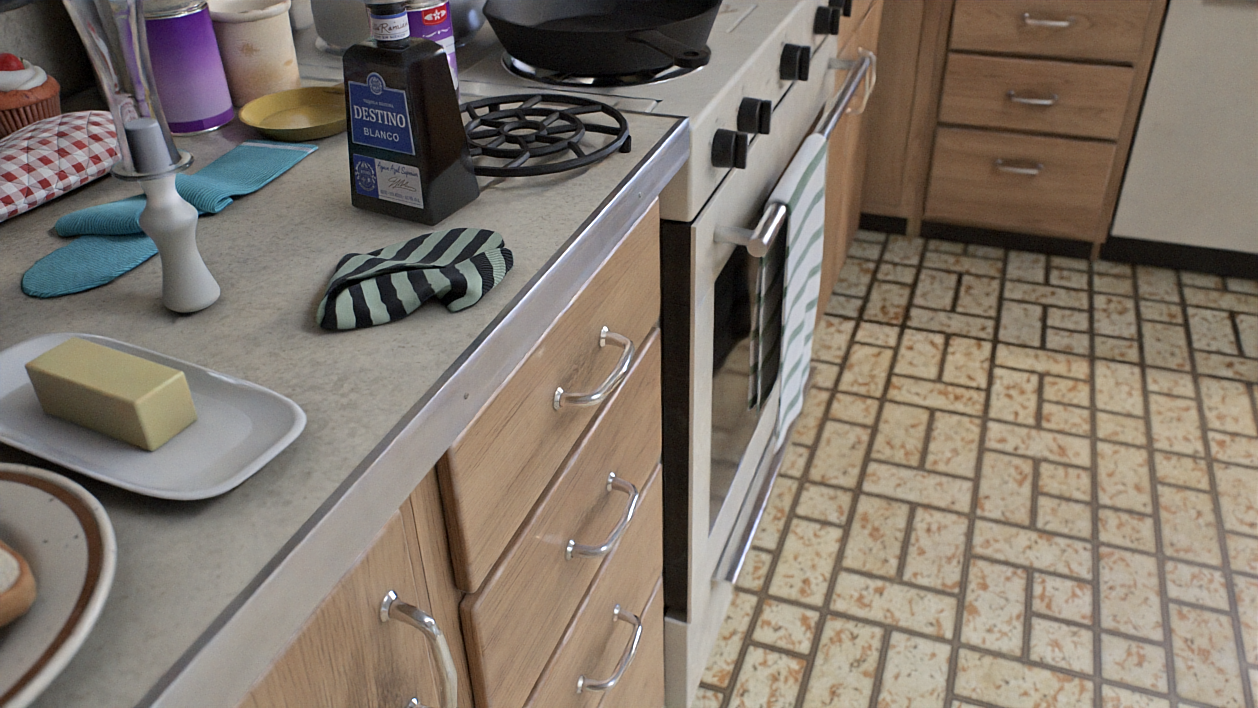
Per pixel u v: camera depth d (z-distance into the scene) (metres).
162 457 0.516
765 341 1.241
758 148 1.197
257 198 0.801
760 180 1.238
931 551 1.726
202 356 0.607
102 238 0.737
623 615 1.040
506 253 0.682
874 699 1.475
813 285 1.330
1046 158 2.399
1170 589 1.640
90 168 0.803
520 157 0.810
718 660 1.541
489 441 0.687
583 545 0.875
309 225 0.757
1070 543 1.734
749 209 1.208
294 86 0.992
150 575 0.454
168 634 0.425
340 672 0.556
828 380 2.162
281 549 0.465
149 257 0.714
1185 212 2.361
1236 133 2.237
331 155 0.874
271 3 0.988
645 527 1.104
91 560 0.436
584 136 0.898
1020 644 1.553
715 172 1.046
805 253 1.247
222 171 0.838
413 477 0.557
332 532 0.491
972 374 2.168
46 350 0.598
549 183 0.812
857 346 2.272
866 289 2.487
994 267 2.566
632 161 0.847
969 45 2.329
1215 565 1.683
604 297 0.854
